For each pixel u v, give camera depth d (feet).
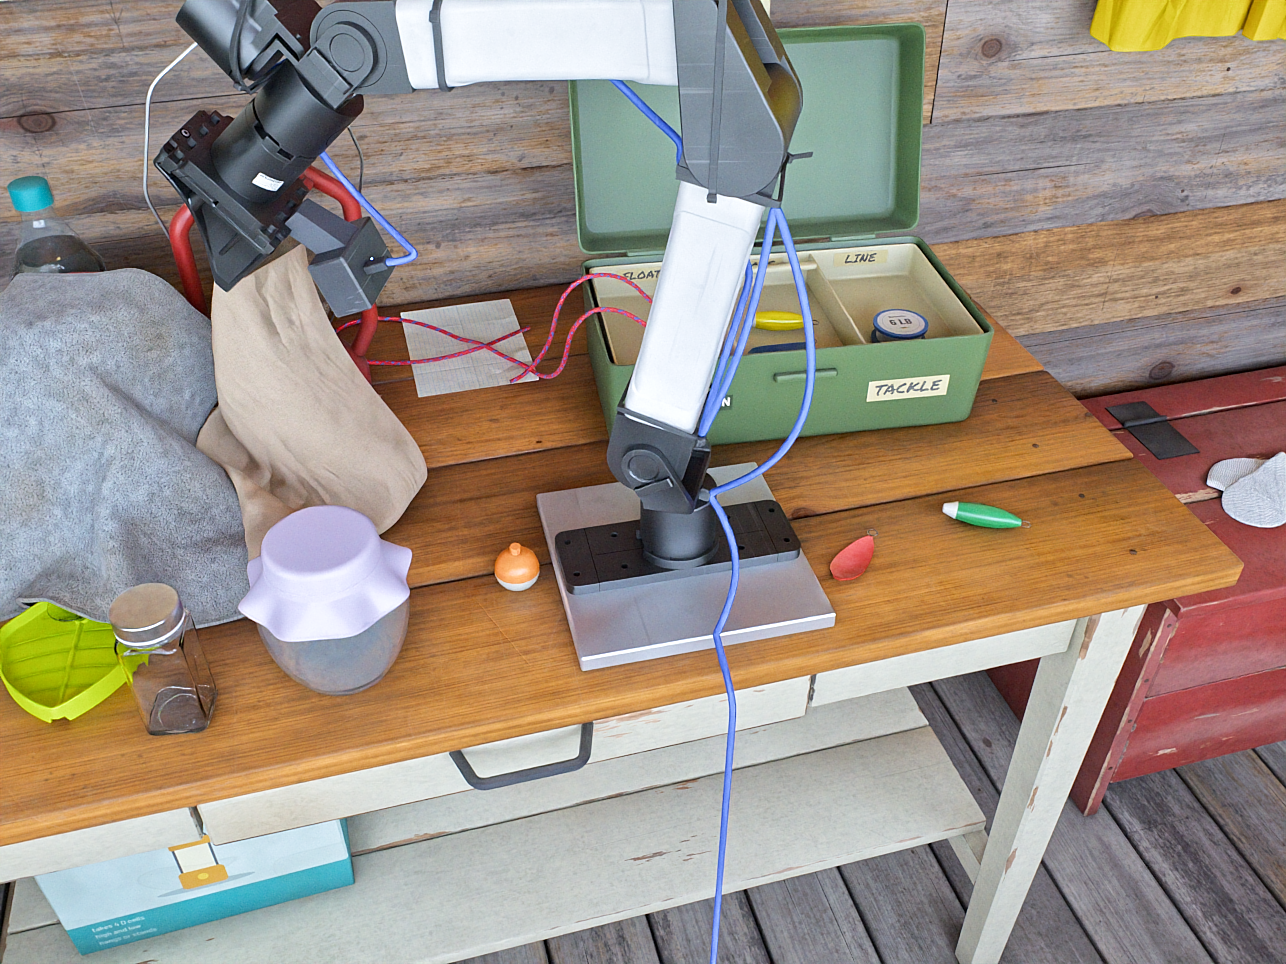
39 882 3.827
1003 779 5.557
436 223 4.233
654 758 4.824
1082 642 3.473
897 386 3.568
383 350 4.068
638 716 3.114
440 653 2.918
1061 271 5.167
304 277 3.161
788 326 3.727
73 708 2.732
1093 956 4.843
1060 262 5.137
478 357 4.030
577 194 3.813
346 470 3.258
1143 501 3.405
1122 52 4.561
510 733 2.790
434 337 4.136
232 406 3.151
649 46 2.227
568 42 2.285
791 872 4.423
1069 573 3.157
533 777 2.930
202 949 4.148
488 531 3.293
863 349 3.454
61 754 2.665
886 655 3.001
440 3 2.285
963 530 3.300
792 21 4.133
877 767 4.789
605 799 4.664
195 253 4.059
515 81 3.992
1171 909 5.014
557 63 2.317
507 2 2.271
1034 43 4.437
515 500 3.404
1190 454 5.163
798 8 4.111
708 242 2.471
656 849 4.477
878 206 4.158
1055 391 3.868
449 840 4.508
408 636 2.965
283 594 2.586
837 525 3.316
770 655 2.914
